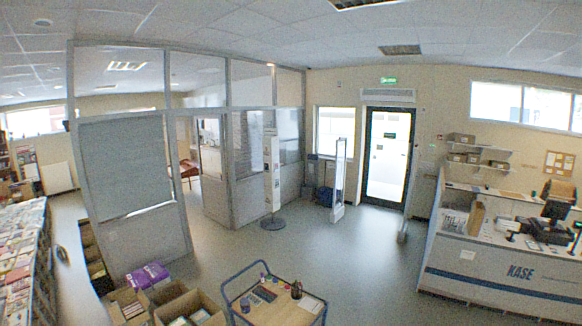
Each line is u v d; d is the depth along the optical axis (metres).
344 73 4.207
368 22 1.839
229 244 3.312
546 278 1.135
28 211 2.761
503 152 2.653
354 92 4.173
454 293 1.802
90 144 1.858
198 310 1.978
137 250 2.377
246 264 2.847
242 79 5.928
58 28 1.147
